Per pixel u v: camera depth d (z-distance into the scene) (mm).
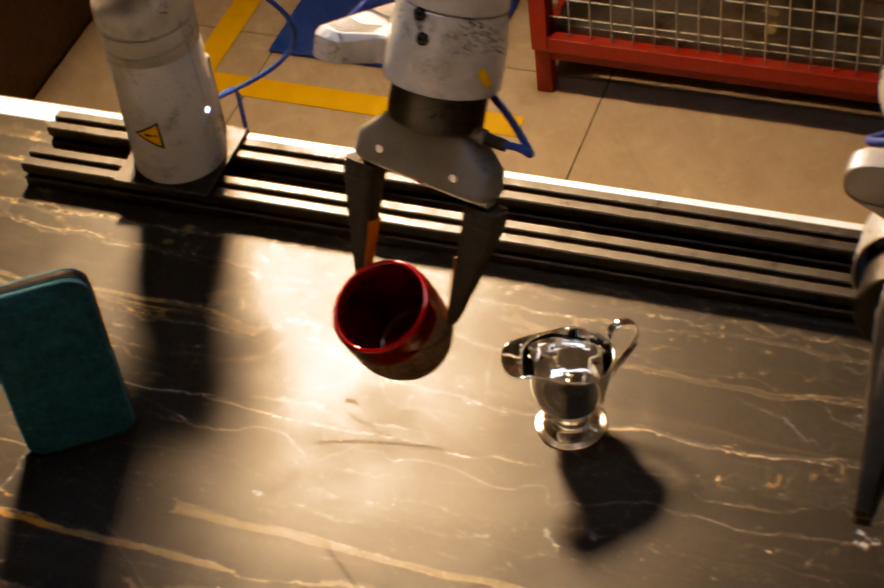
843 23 2817
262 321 1627
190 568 1435
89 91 3085
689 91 2924
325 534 1446
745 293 1574
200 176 1722
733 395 1508
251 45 3133
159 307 1653
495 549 1418
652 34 2846
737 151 2807
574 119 2902
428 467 1485
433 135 1095
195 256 1698
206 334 1622
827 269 1598
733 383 1518
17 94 3024
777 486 1435
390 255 1672
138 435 1543
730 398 1506
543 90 2958
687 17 2868
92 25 3224
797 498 1425
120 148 1806
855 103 2861
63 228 1746
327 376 1570
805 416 1484
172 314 1645
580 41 2832
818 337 1545
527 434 1500
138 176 1734
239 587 1417
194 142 1693
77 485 1509
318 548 1437
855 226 1643
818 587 1363
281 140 1814
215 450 1522
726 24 2845
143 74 1626
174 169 1706
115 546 1459
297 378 1572
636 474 1458
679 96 2917
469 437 1504
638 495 1443
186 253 1702
